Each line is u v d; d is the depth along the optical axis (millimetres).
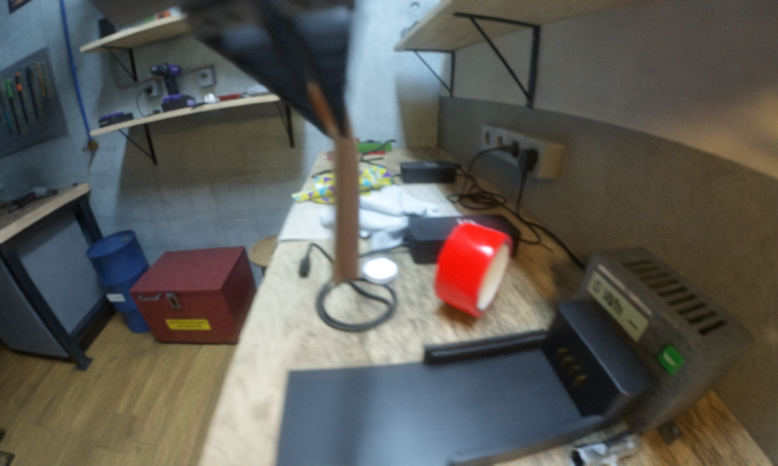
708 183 229
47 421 833
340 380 283
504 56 665
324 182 814
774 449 121
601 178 416
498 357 300
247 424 239
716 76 189
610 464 174
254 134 1289
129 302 1328
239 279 1443
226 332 1350
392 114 1310
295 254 512
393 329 353
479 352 291
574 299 308
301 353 320
